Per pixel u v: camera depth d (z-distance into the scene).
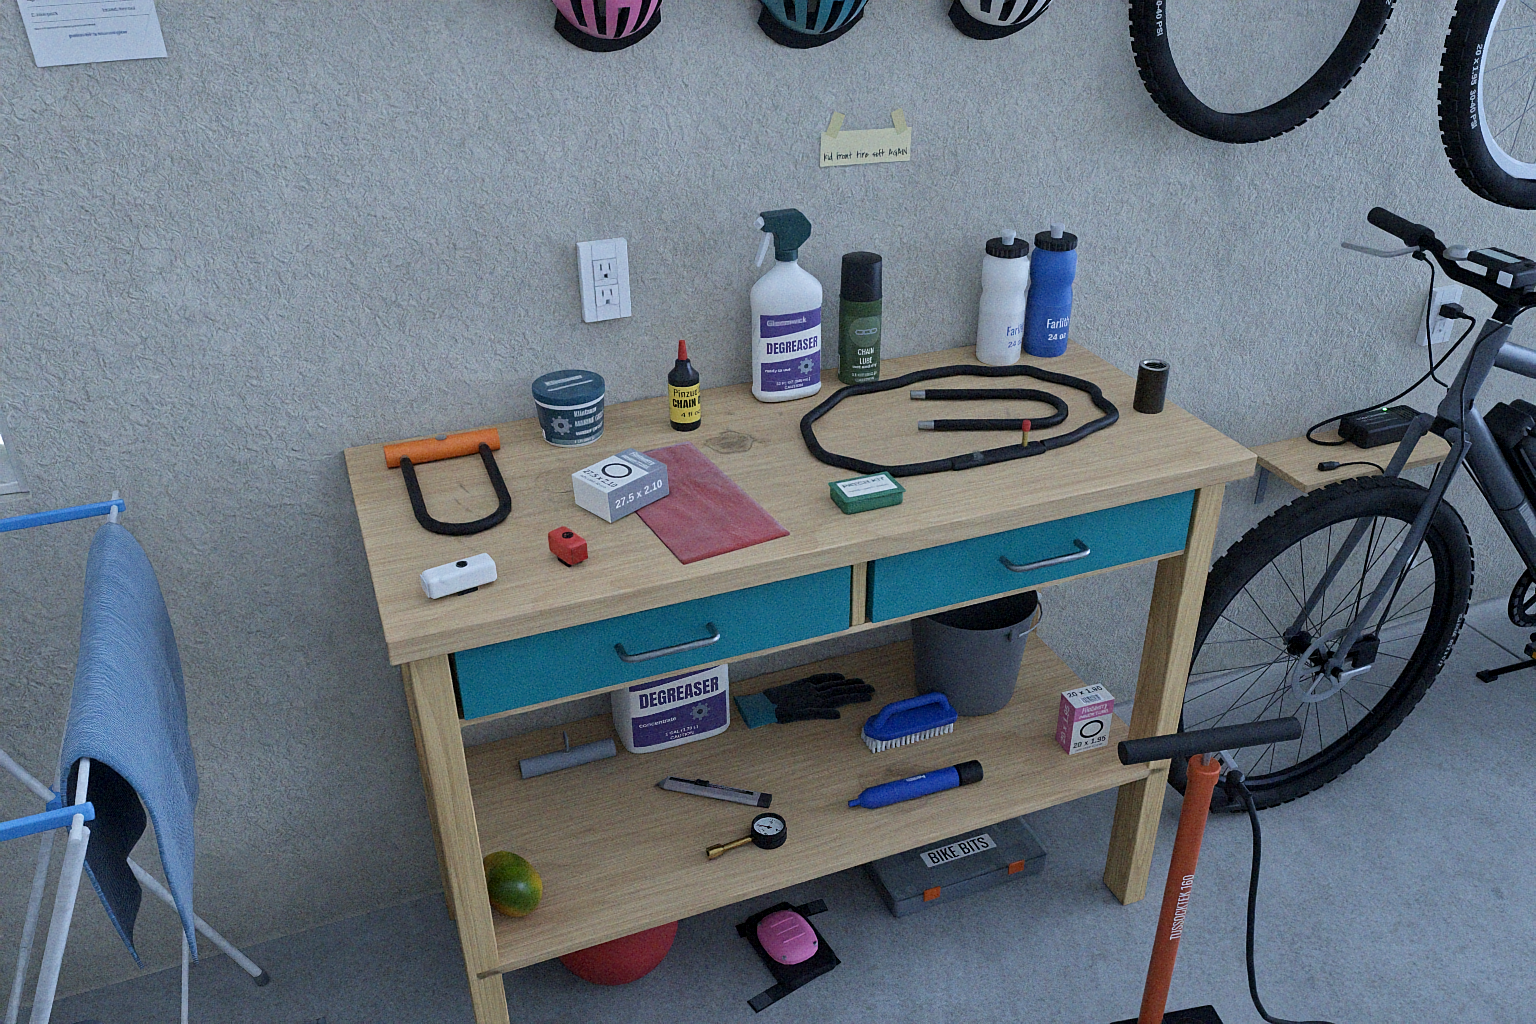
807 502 1.667
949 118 1.931
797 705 2.191
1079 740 2.097
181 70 1.520
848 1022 2.027
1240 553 2.084
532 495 1.687
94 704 1.257
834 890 2.271
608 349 1.899
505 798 2.022
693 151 1.805
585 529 1.608
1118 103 2.031
